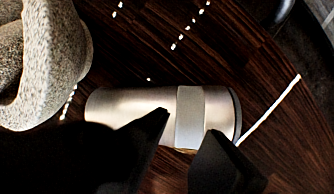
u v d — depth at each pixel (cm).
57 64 8.1
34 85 7.7
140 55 17.5
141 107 12.0
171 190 24.1
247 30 15.7
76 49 10.0
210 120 10.8
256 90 17.8
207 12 15.5
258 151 20.5
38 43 6.8
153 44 17.1
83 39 12.5
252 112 18.7
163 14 16.0
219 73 17.5
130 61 17.8
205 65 17.4
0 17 8.8
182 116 11.2
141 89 13.8
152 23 16.3
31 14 6.3
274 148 20.2
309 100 17.5
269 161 21.0
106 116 12.5
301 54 94.5
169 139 11.9
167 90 13.1
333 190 23.6
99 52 17.7
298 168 21.3
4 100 9.3
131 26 16.6
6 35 7.7
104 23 16.6
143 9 15.9
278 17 15.6
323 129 18.7
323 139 19.2
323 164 20.9
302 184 22.7
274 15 15.9
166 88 13.6
